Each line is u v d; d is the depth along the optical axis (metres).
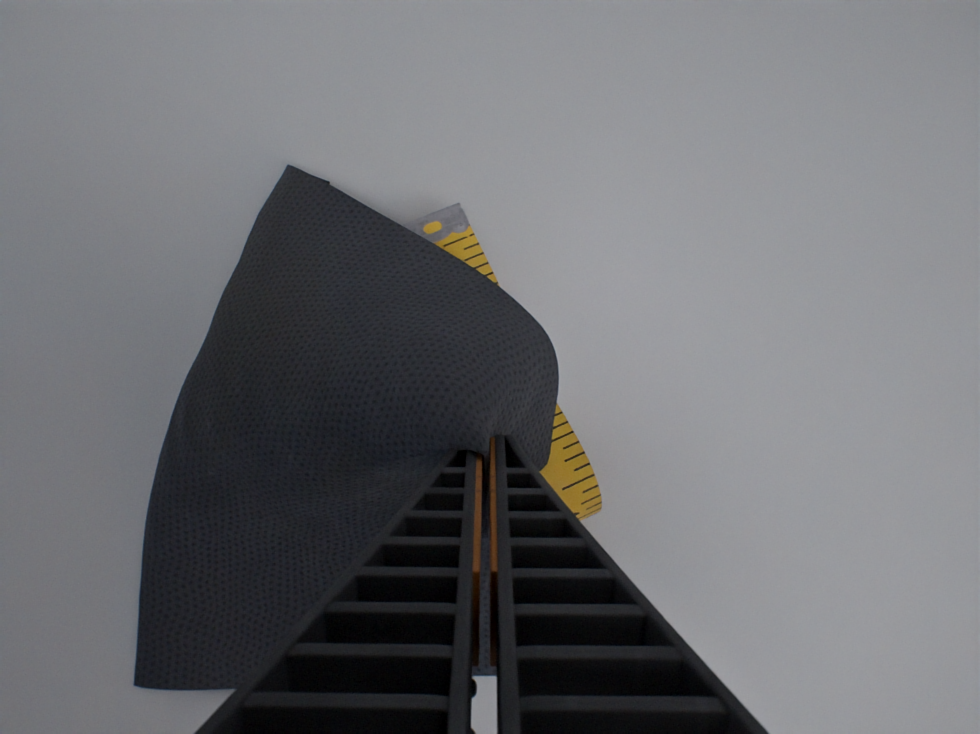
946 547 0.243
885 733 0.229
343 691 0.103
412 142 0.259
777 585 0.236
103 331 0.237
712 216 0.262
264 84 0.260
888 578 0.240
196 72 0.259
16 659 0.215
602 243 0.256
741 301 0.256
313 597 0.222
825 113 0.274
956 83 0.281
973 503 0.247
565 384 0.245
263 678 0.097
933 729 0.231
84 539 0.224
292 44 0.264
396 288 0.202
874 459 0.248
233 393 0.202
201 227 0.247
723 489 0.242
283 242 0.222
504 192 0.258
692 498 0.240
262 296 0.214
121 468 0.229
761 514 0.241
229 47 0.262
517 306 0.200
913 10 0.287
